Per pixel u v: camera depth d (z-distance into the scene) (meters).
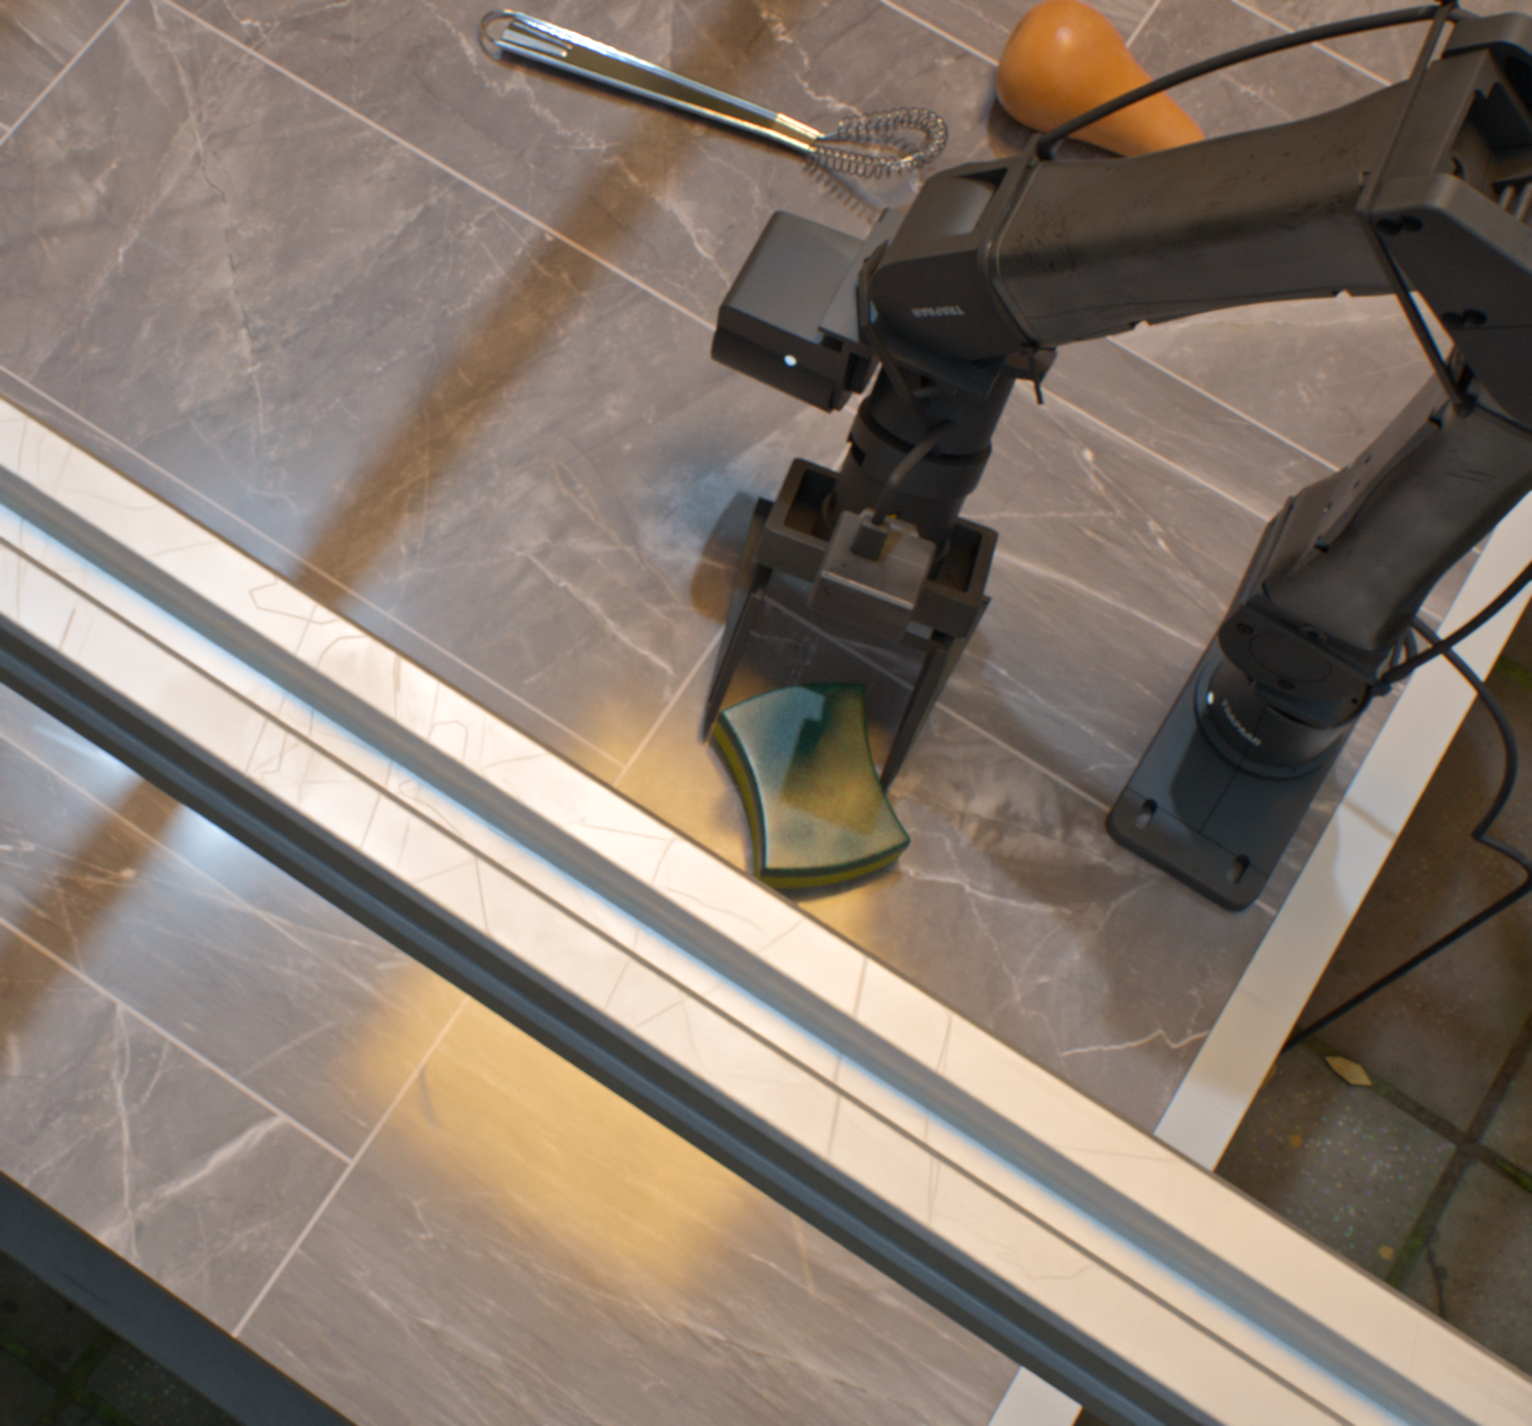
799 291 1.040
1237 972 1.118
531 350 1.224
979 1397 1.044
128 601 0.357
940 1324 1.055
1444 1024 2.007
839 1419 1.038
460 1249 1.059
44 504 0.356
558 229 1.250
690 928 0.337
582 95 1.281
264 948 1.105
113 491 0.356
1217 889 1.121
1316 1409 0.315
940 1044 0.331
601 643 1.166
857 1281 1.060
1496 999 2.017
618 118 1.277
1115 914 1.126
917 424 1.026
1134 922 1.125
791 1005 0.338
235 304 1.227
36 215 1.242
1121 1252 0.328
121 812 1.126
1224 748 1.141
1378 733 1.171
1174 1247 0.325
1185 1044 1.105
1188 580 1.190
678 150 1.271
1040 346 0.953
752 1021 0.338
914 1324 1.054
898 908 1.123
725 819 1.136
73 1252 1.681
